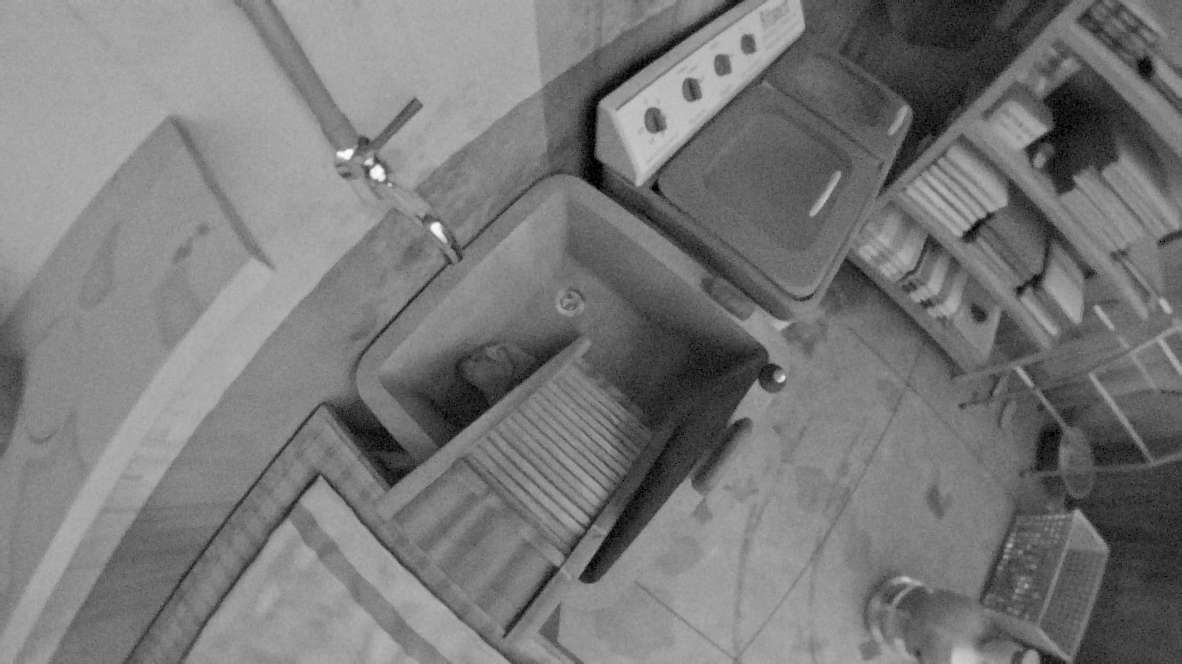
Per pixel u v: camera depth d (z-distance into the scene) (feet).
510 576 1.503
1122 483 2.925
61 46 0.362
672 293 2.216
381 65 1.023
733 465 4.230
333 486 1.767
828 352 4.569
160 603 1.540
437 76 1.220
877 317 4.688
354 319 1.770
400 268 1.819
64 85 0.404
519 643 1.306
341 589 1.605
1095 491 3.287
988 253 2.991
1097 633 2.251
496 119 1.628
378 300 1.835
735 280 2.161
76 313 0.483
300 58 0.762
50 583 0.379
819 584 3.776
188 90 0.632
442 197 1.721
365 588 1.592
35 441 0.411
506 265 2.323
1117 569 2.441
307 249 1.281
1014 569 3.370
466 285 2.119
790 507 4.061
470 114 1.485
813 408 4.377
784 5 2.352
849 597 3.698
